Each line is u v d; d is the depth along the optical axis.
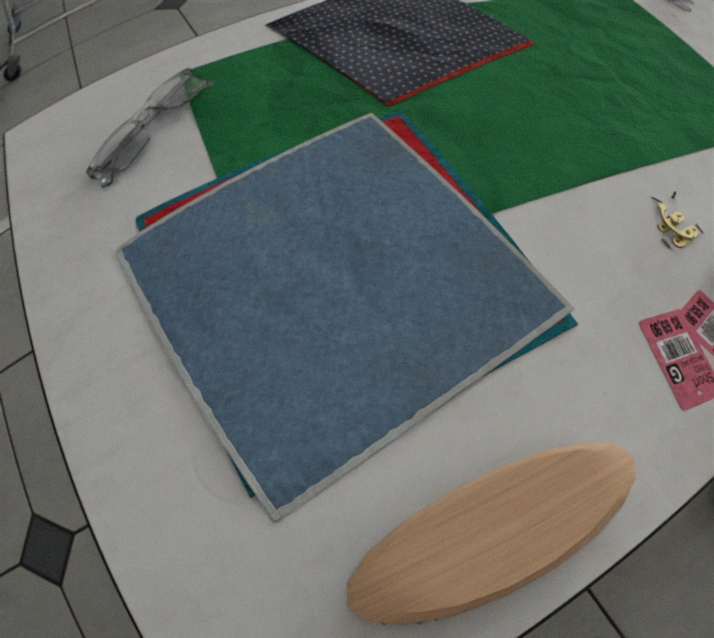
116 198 0.396
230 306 0.360
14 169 0.405
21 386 0.959
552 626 0.884
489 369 0.359
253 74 0.472
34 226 0.379
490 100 0.479
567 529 0.282
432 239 0.398
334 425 0.333
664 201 0.448
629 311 0.394
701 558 0.954
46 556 0.825
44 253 0.368
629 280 0.406
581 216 0.428
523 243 0.410
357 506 0.317
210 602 0.282
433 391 0.349
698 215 0.447
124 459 0.311
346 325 0.362
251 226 0.389
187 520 0.301
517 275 0.393
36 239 0.373
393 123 0.449
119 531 0.292
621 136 0.478
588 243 0.417
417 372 0.354
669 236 0.431
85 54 1.454
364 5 0.539
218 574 0.290
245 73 0.472
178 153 0.421
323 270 0.378
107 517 0.294
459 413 0.348
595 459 0.300
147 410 0.327
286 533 0.306
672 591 0.923
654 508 0.332
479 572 0.269
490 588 0.266
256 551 0.299
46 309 0.348
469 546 0.274
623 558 0.317
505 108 0.476
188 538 0.297
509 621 0.296
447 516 0.280
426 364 0.357
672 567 0.944
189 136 0.431
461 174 0.433
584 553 0.316
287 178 0.412
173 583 0.284
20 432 0.918
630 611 0.903
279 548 0.301
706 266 0.422
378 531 0.312
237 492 0.312
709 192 0.463
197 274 0.368
